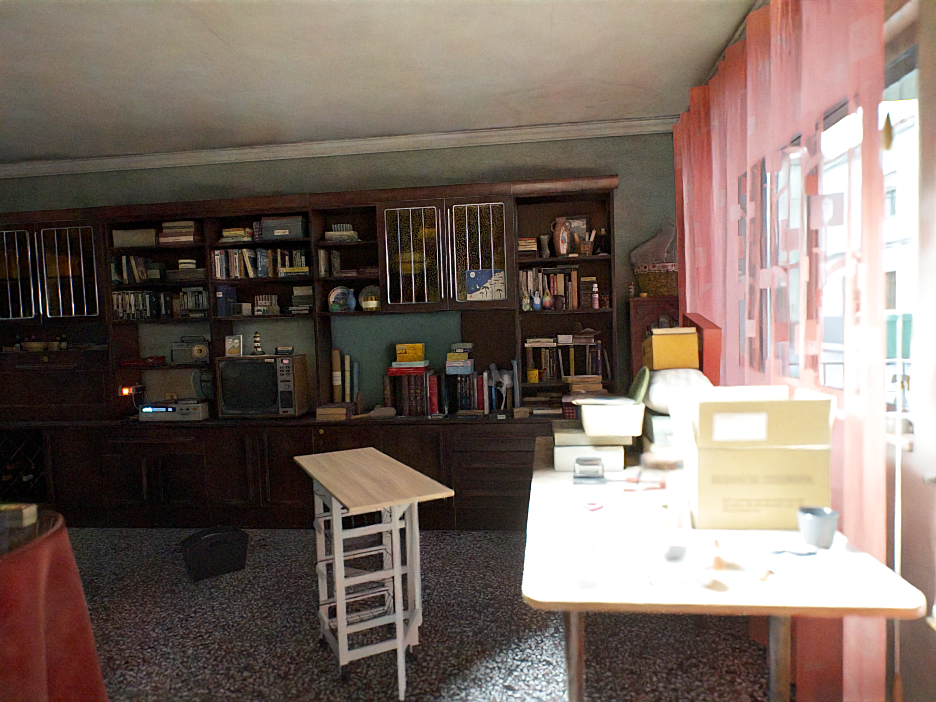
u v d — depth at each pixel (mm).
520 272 4108
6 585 1661
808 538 1517
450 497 3964
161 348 4622
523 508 3947
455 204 3996
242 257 4236
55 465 4284
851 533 1677
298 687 2318
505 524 3968
